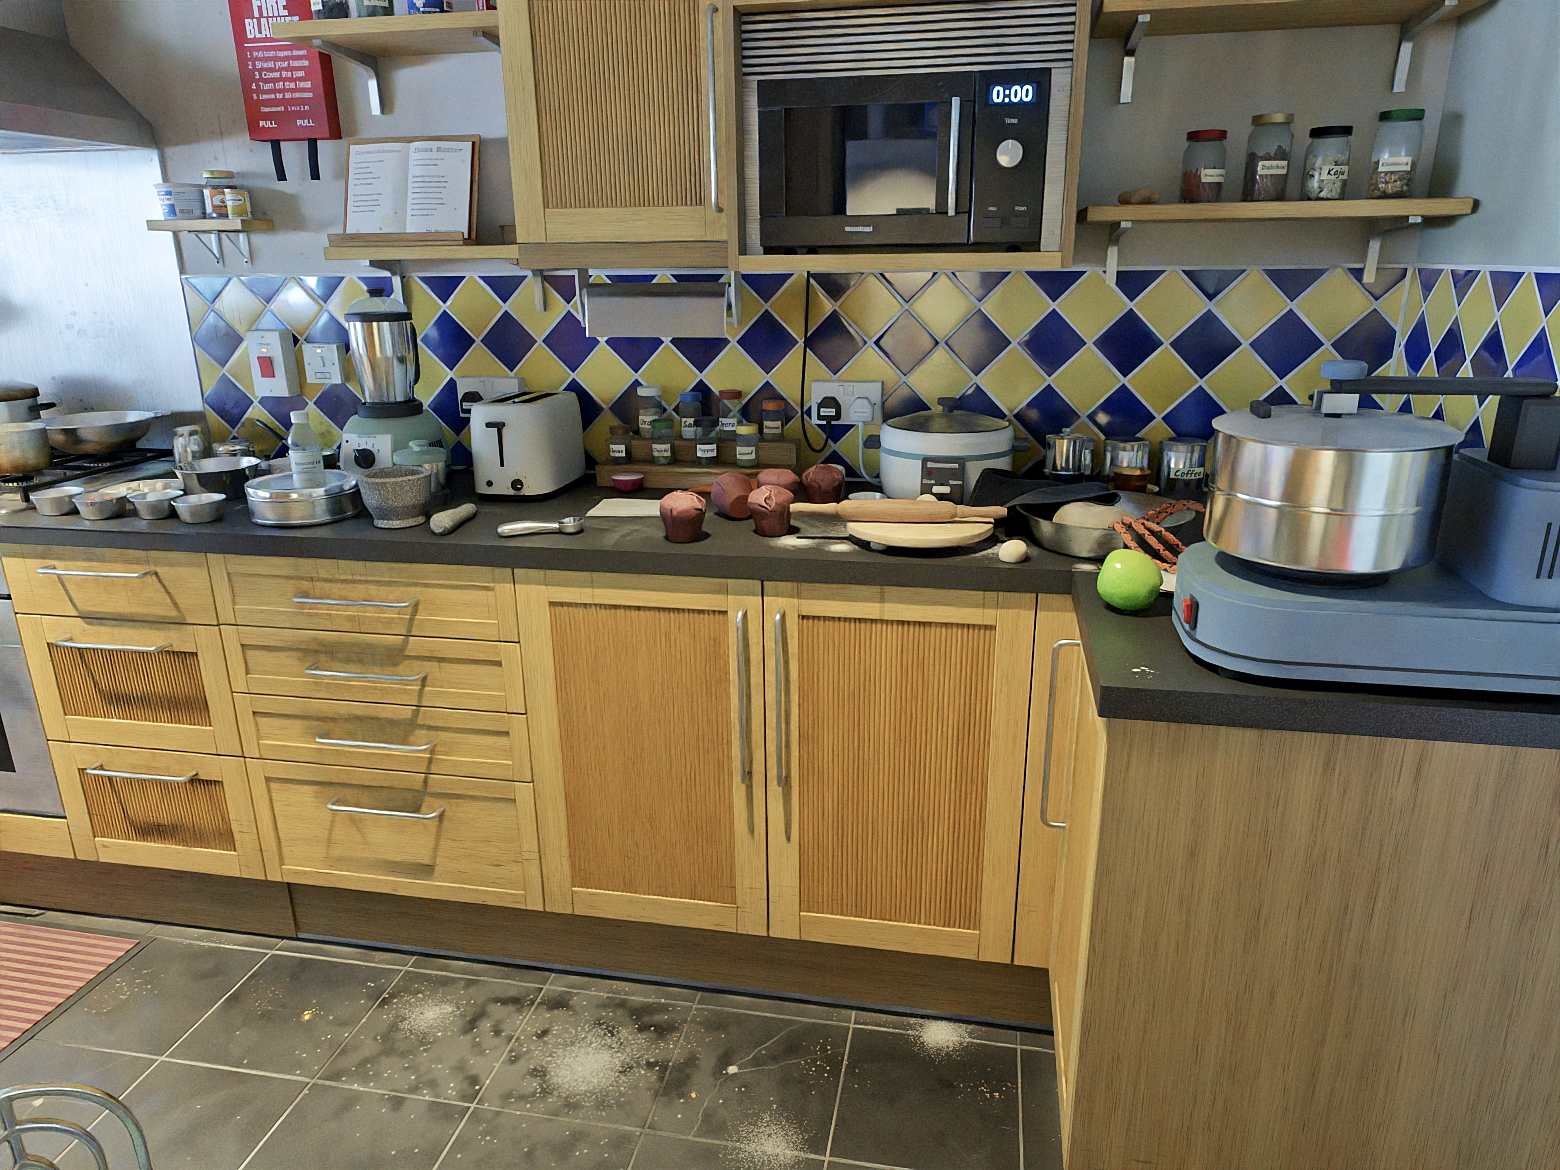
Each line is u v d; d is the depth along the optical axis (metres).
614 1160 1.664
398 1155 1.679
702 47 1.737
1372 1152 1.285
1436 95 1.837
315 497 1.895
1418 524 1.107
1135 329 2.040
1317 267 1.945
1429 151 1.864
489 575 1.802
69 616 2.013
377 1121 1.745
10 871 2.319
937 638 1.683
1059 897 1.683
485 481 2.069
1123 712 1.173
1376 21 1.792
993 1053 1.877
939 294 2.090
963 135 1.634
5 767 2.156
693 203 1.820
